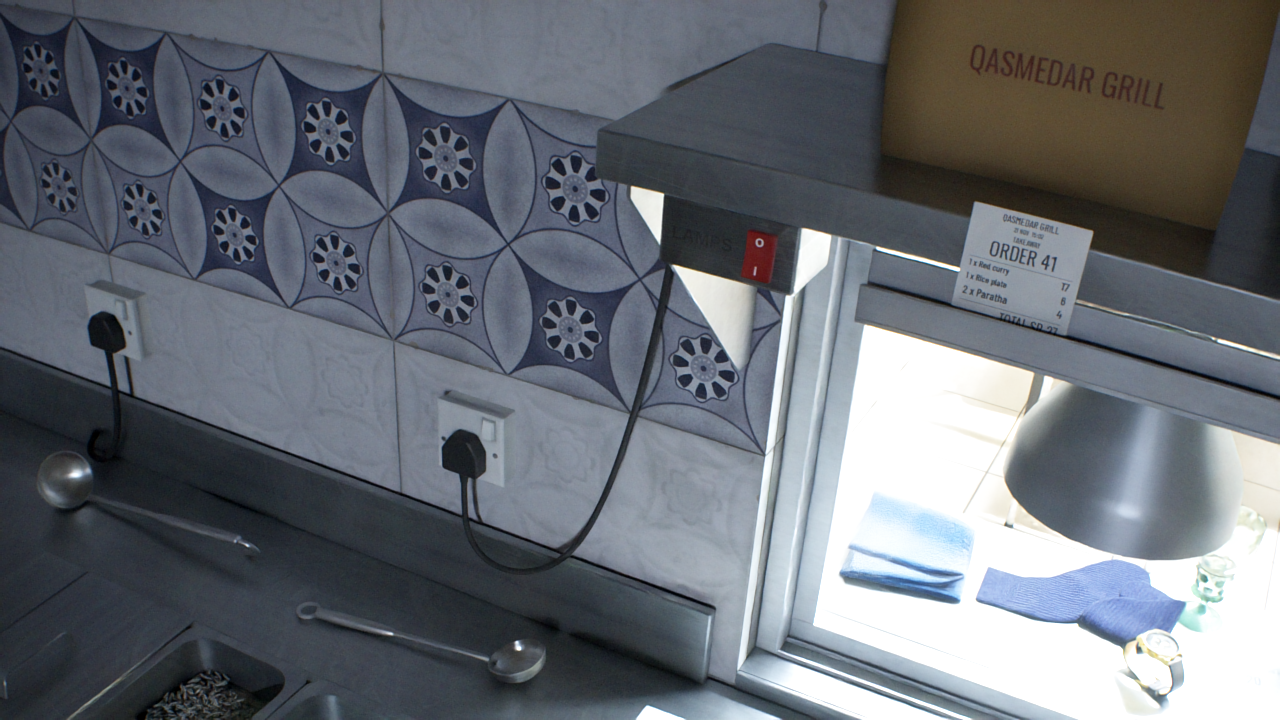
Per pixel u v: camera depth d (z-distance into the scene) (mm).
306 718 1417
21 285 1724
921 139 836
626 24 1139
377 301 1438
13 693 1373
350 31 1275
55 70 1492
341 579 1586
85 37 1443
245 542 1575
